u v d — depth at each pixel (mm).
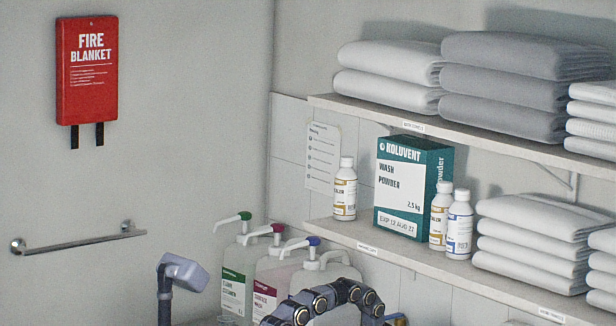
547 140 2970
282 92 4074
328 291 2948
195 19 3875
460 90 3153
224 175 4059
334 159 3905
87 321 3837
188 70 3894
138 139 3828
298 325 2890
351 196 3570
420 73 3231
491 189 3462
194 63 3904
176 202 3961
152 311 3982
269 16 4050
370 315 3085
